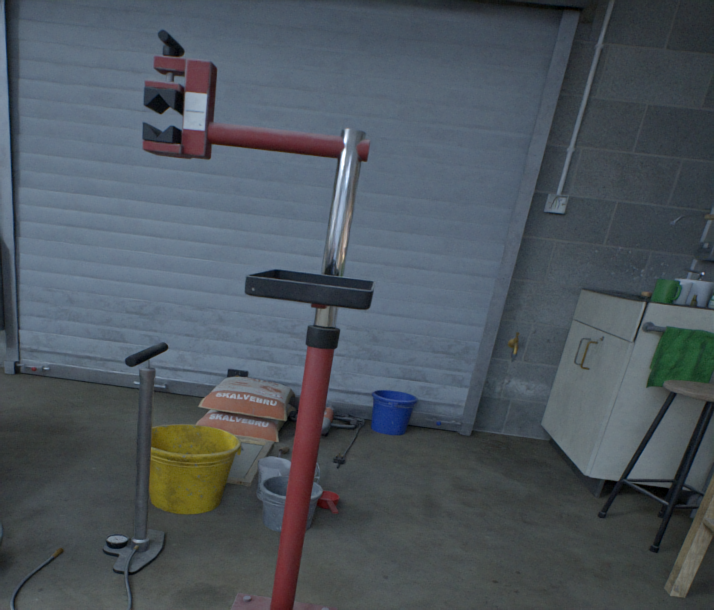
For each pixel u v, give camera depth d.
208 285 3.276
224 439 2.212
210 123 1.083
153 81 1.047
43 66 2.998
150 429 1.656
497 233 3.059
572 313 3.209
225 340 3.370
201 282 3.274
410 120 2.932
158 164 3.095
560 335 3.256
